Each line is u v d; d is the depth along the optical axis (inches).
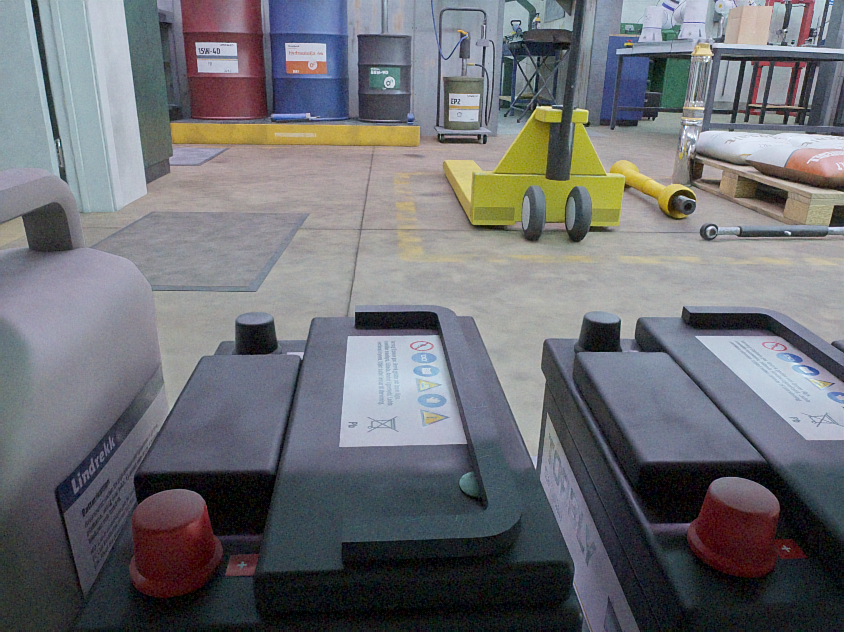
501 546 8.54
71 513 11.51
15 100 85.94
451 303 60.66
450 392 12.76
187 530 8.46
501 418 11.89
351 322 16.14
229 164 140.04
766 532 8.95
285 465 10.35
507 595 8.45
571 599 8.74
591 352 14.77
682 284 67.68
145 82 112.52
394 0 191.63
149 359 15.00
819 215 91.88
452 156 159.78
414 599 8.35
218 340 51.45
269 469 10.27
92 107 88.64
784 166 99.91
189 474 10.10
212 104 176.49
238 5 169.45
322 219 92.12
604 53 250.00
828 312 60.66
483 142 186.67
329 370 13.59
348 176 127.88
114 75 94.08
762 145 114.26
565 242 82.94
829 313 60.41
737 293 65.33
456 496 9.70
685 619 8.66
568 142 78.72
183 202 101.42
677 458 10.76
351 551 8.27
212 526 9.97
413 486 9.91
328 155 156.72
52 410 10.90
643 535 10.15
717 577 9.16
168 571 8.48
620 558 11.47
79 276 13.26
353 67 198.07
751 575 9.04
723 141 119.28
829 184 93.22
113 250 74.26
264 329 15.11
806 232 86.70
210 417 11.68
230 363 13.80
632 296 63.70
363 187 116.76
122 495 13.48
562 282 67.37
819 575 9.20
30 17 82.89
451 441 11.09
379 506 9.44
